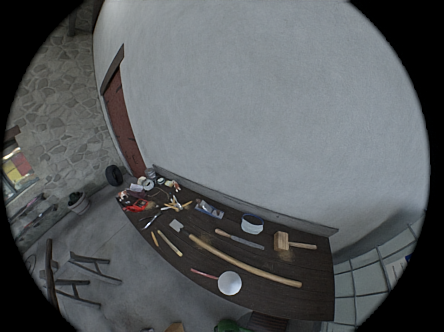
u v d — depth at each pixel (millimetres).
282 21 119
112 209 1466
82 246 684
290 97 280
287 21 111
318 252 381
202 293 666
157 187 950
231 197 722
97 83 1049
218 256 471
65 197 985
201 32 247
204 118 506
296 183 437
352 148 220
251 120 403
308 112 272
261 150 451
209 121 502
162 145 830
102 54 548
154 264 879
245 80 322
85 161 1423
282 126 352
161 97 556
